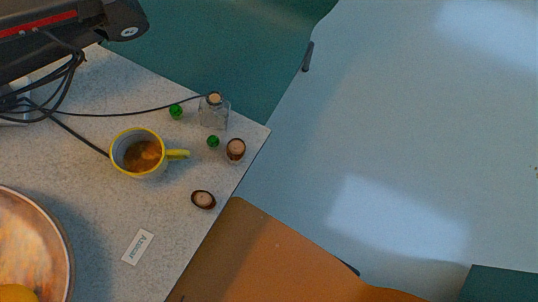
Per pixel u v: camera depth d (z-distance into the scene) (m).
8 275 0.678
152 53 1.144
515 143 1.648
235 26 1.180
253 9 1.183
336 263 1.073
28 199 0.662
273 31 1.179
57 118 0.807
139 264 0.770
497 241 1.575
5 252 0.684
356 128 1.617
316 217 1.547
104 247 0.772
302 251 1.075
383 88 1.652
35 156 0.792
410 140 1.622
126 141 0.761
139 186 0.795
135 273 0.767
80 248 0.769
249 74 1.154
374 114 1.631
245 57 1.165
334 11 1.697
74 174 0.791
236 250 1.066
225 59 1.160
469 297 1.417
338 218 1.551
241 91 1.141
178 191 0.798
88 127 0.808
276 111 1.608
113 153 0.720
